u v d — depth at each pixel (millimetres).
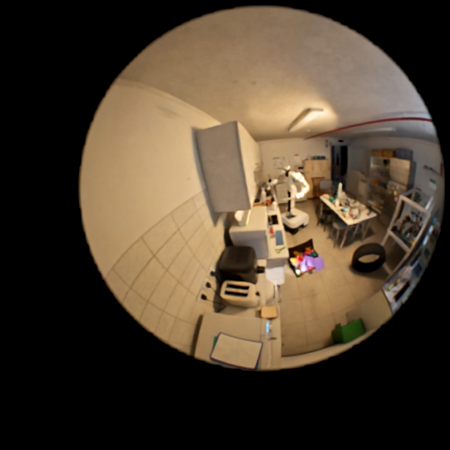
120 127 127
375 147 2258
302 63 291
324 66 277
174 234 409
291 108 939
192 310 282
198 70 259
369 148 2546
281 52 228
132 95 115
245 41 155
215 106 691
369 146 2522
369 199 2790
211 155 709
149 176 311
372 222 1984
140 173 263
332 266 1384
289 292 1152
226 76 369
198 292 410
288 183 2229
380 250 807
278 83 496
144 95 181
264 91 591
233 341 158
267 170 4036
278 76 421
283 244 1170
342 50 118
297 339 397
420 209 331
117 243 111
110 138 94
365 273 964
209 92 478
